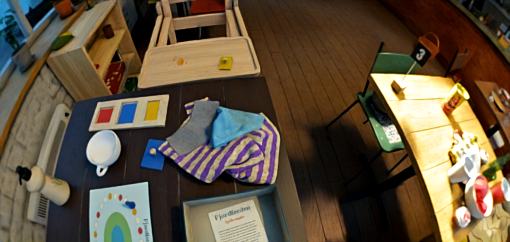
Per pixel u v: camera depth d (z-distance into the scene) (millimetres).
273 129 540
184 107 574
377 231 1041
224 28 2133
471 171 398
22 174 268
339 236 1038
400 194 1172
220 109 517
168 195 435
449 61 2041
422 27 2414
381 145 863
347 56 1977
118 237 364
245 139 480
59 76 812
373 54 2059
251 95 608
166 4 879
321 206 1143
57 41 697
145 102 567
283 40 2046
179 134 510
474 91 1671
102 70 976
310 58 1901
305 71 1787
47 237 324
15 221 417
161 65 691
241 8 2435
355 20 2521
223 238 387
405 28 2685
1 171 404
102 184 432
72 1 949
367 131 1457
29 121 612
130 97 589
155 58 714
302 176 1249
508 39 980
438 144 538
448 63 2058
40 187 301
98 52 1074
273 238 393
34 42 758
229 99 596
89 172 444
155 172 463
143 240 369
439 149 527
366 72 1857
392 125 931
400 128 575
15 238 383
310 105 1569
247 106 584
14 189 463
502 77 1155
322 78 1751
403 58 854
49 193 333
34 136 641
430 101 654
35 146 642
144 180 450
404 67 899
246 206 428
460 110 647
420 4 2297
